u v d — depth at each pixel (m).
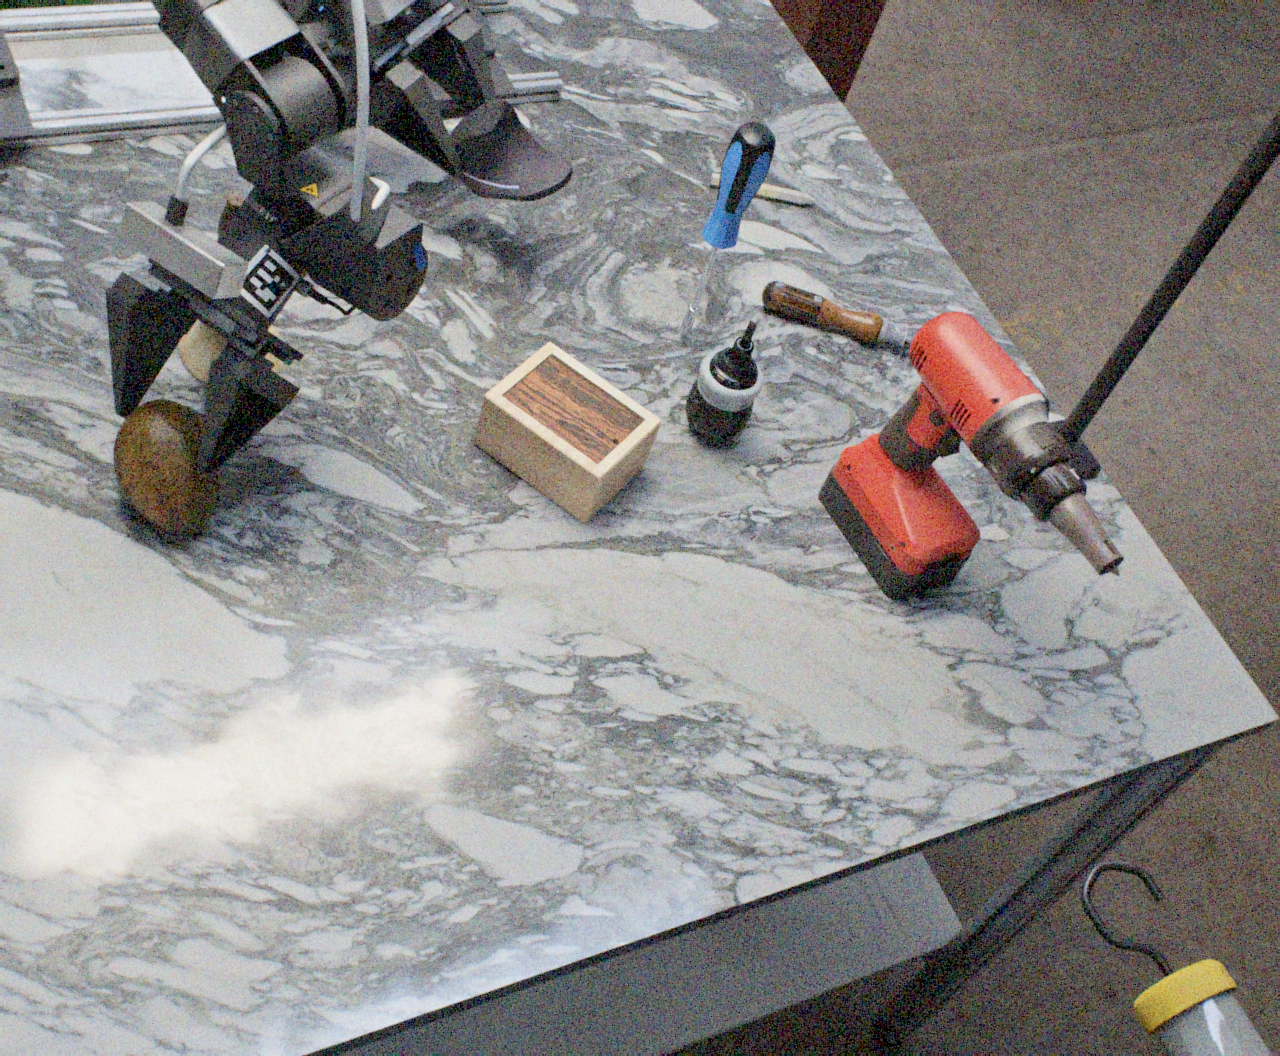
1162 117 3.233
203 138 1.376
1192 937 2.054
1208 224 1.167
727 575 1.220
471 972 0.980
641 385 1.321
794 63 1.658
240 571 1.117
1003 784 1.162
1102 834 1.418
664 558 1.215
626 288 1.388
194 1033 0.919
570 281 1.377
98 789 0.994
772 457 1.307
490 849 1.033
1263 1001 2.021
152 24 1.438
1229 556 2.500
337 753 1.049
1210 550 2.498
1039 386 1.440
